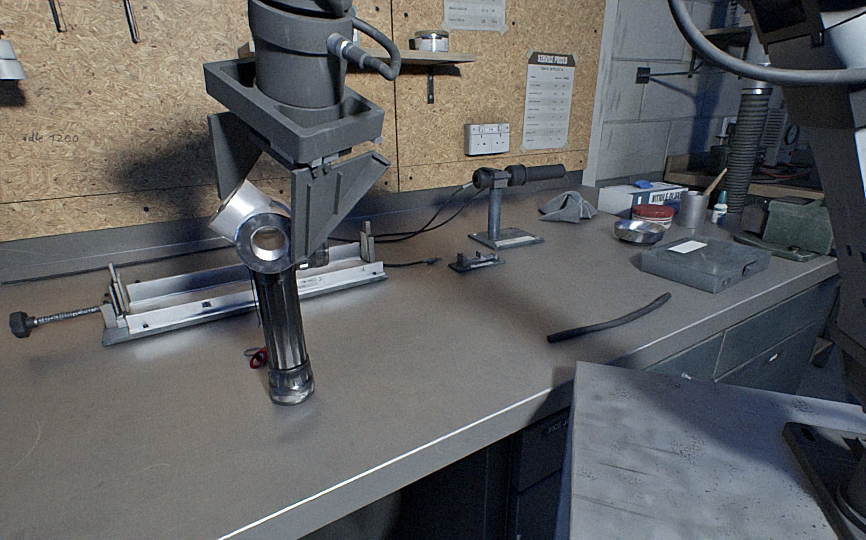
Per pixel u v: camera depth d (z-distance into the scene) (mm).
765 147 1805
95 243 932
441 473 812
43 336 618
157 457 406
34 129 815
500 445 575
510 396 484
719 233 1057
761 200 1638
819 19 183
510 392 491
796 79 190
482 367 537
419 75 1177
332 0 228
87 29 811
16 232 848
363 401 478
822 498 316
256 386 505
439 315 668
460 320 652
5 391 501
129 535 333
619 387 443
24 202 840
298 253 318
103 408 471
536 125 1442
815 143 233
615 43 1563
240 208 315
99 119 860
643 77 1689
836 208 238
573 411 430
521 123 1409
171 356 566
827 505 310
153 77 883
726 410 409
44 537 332
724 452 361
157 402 480
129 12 808
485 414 457
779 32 214
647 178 1913
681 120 1911
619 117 1696
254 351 576
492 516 618
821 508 311
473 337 605
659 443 371
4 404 479
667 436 378
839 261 256
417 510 972
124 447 418
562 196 1183
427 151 1262
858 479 294
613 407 415
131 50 852
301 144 252
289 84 260
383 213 1267
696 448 365
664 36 1686
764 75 194
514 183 961
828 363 2092
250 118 271
